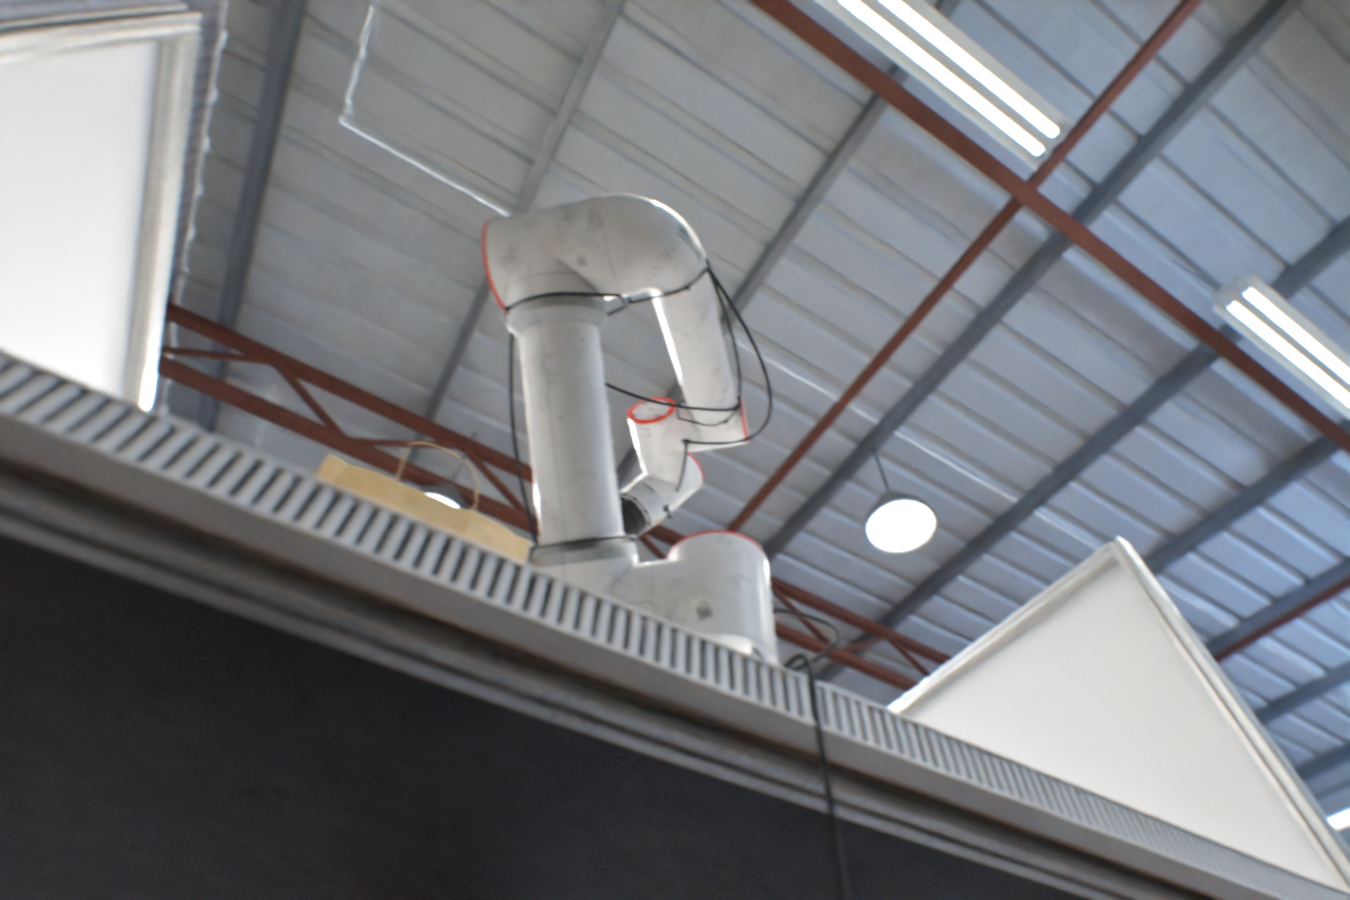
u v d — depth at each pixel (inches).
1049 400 137.71
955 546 162.50
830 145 110.75
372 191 115.77
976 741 61.12
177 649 19.87
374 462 125.35
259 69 104.95
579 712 19.09
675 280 30.71
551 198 116.06
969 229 117.39
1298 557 162.30
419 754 23.01
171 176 39.57
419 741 22.52
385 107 107.86
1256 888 26.35
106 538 15.10
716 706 19.45
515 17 100.83
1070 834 23.72
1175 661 48.89
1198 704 46.34
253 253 122.76
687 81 104.83
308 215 118.43
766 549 161.88
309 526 15.89
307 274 125.02
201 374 116.72
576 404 28.85
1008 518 153.93
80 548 15.31
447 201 116.59
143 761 23.82
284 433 147.15
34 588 18.39
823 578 170.02
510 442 147.11
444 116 108.52
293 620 16.69
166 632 19.40
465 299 127.46
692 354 35.54
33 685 21.18
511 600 17.53
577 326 29.50
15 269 32.93
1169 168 111.31
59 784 25.01
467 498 130.07
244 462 16.17
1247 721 42.37
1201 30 98.74
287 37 98.84
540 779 23.79
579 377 29.11
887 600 175.75
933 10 77.68
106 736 22.88
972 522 157.82
